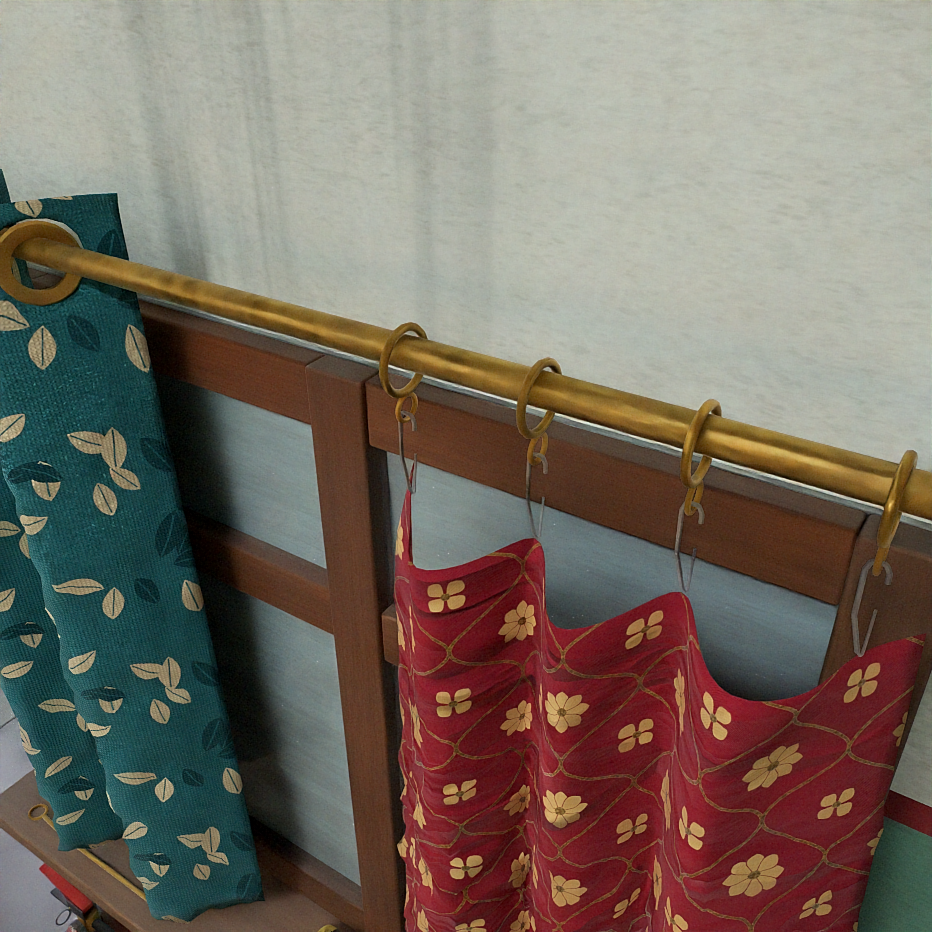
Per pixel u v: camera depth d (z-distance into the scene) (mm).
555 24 496
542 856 574
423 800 607
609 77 492
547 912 602
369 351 496
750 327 510
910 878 620
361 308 670
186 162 705
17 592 898
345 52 579
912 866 614
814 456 382
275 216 678
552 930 609
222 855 992
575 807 527
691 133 481
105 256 606
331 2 569
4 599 892
